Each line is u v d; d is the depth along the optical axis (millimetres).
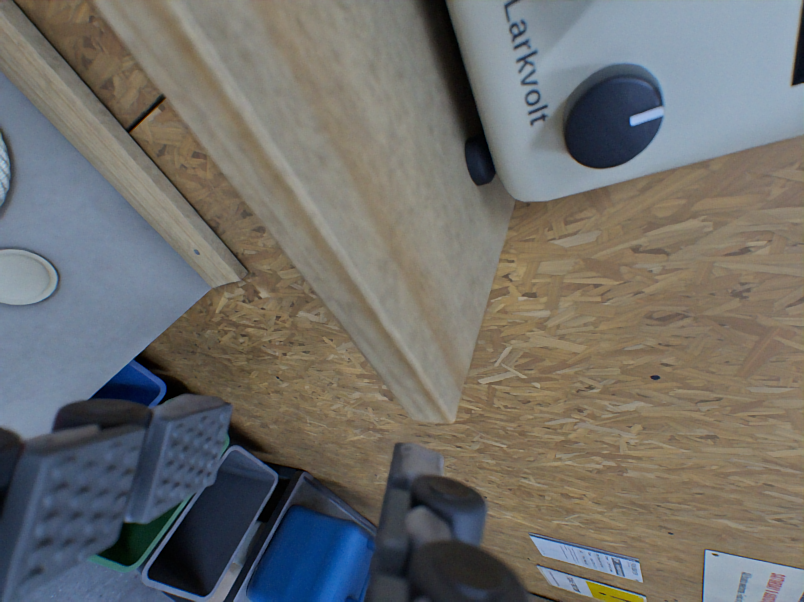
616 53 104
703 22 93
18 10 288
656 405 361
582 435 445
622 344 321
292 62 72
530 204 259
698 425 361
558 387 395
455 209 139
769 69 95
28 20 292
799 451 338
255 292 475
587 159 110
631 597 847
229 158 71
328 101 81
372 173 93
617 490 513
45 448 51
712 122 106
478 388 452
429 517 56
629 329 307
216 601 1124
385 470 826
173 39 58
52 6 281
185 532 1013
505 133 130
